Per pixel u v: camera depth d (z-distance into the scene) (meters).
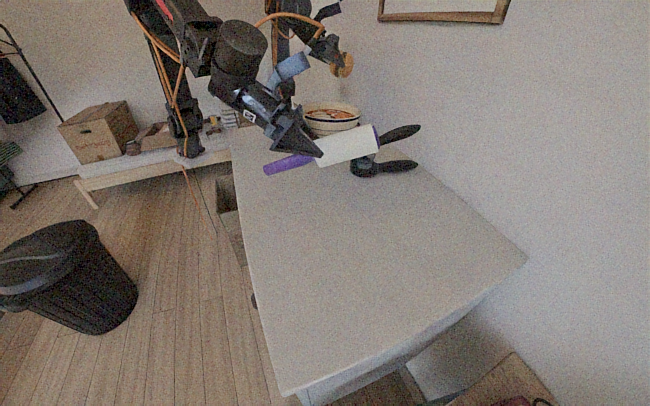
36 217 1.632
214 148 1.969
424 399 0.797
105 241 1.487
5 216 1.614
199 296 1.233
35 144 1.857
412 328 0.266
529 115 0.319
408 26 0.506
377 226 0.409
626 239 0.229
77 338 0.951
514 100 0.336
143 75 1.969
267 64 2.338
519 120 0.337
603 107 0.227
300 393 0.299
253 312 1.190
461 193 0.502
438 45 0.446
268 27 1.935
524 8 0.276
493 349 0.471
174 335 1.041
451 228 0.410
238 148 0.633
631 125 0.205
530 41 0.284
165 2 0.272
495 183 0.412
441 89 0.478
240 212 0.425
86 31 1.561
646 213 0.207
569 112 0.265
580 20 0.222
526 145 0.337
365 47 0.698
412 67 0.540
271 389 0.897
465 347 0.561
